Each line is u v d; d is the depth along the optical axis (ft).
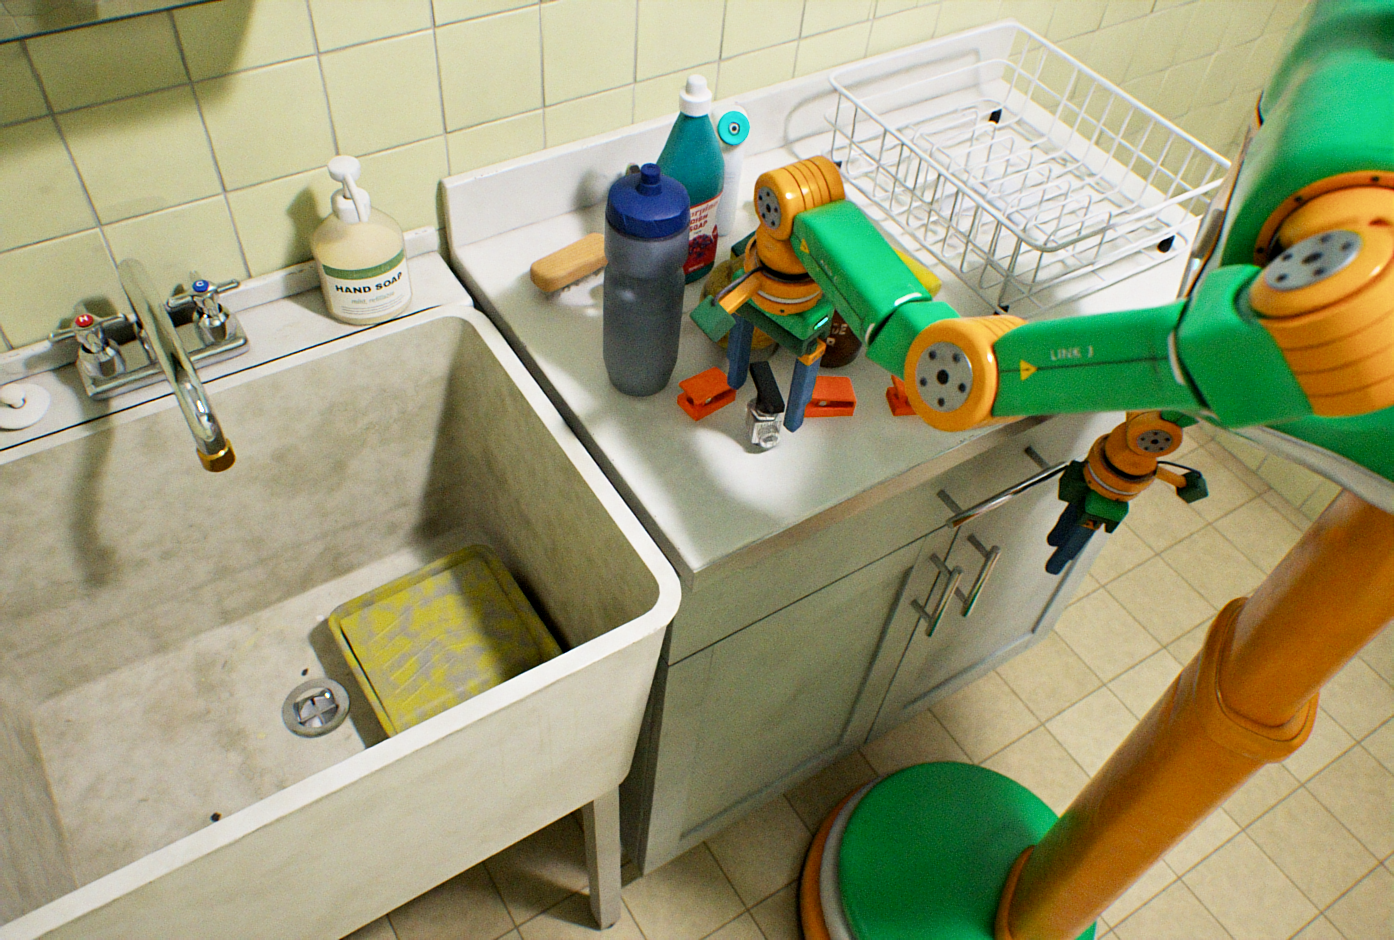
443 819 3.131
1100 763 5.917
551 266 3.657
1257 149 1.981
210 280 3.488
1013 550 4.749
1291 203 1.851
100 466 3.303
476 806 3.195
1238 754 3.127
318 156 3.391
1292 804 5.840
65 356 3.343
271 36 3.057
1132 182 4.404
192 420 2.724
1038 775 5.848
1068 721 6.068
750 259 2.819
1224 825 5.737
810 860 5.188
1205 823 5.737
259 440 3.564
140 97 2.982
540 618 3.946
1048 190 4.329
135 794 3.616
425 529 4.293
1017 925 4.520
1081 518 3.746
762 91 4.159
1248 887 5.532
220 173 3.258
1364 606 2.612
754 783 5.066
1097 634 6.451
